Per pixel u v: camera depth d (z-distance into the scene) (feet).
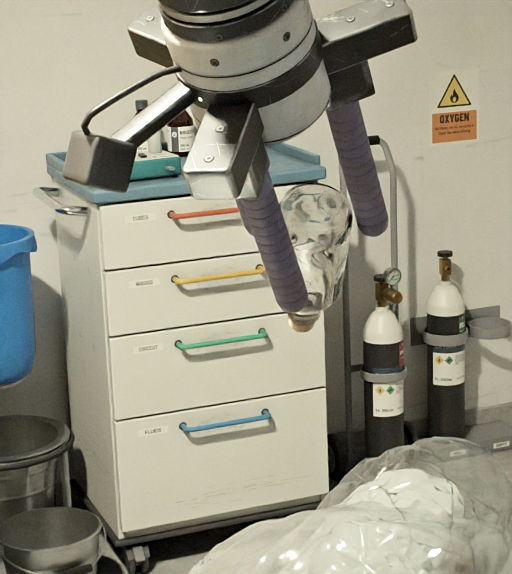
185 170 2.083
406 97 12.544
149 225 10.333
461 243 13.066
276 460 11.127
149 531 10.934
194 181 2.091
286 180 10.633
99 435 11.021
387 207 12.710
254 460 11.057
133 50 11.565
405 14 2.219
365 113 12.434
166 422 10.717
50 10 11.253
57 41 11.326
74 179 2.162
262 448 11.059
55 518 10.788
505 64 12.831
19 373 10.594
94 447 11.228
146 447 10.702
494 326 13.271
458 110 12.754
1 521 10.986
